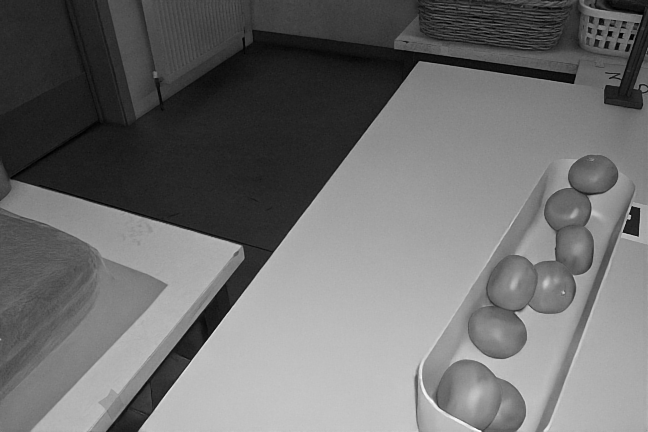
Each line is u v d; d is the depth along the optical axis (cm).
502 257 54.1
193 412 44.8
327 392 46.2
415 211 66.9
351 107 273.5
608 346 49.6
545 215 62.5
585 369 47.6
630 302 54.0
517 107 89.7
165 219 200.5
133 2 245.7
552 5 122.8
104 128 259.7
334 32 328.4
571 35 141.5
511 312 48.6
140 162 233.6
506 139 81.1
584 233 54.3
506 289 47.7
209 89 294.2
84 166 231.8
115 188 217.7
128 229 77.5
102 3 227.6
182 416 44.5
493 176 73.0
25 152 228.1
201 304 67.2
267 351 49.9
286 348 50.1
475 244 61.7
